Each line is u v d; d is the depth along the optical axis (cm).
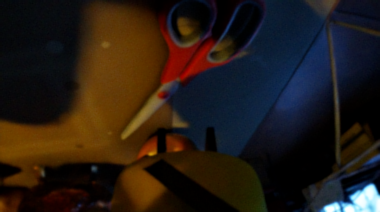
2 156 27.8
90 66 19.2
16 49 15.8
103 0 14.7
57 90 20.5
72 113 23.8
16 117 22.1
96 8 15.1
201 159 11.2
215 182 10.3
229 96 27.7
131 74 21.1
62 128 25.5
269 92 28.9
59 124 24.8
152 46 19.0
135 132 29.7
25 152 28.1
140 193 10.2
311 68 168.9
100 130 27.6
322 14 19.8
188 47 18.4
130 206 9.9
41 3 13.6
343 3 121.4
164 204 9.5
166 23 16.1
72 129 26.1
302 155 366.1
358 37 149.6
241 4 16.0
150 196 9.9
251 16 18.1
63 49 17.1
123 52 18.8
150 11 16.3
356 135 88.8
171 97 25.3
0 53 15.6
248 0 15.8
